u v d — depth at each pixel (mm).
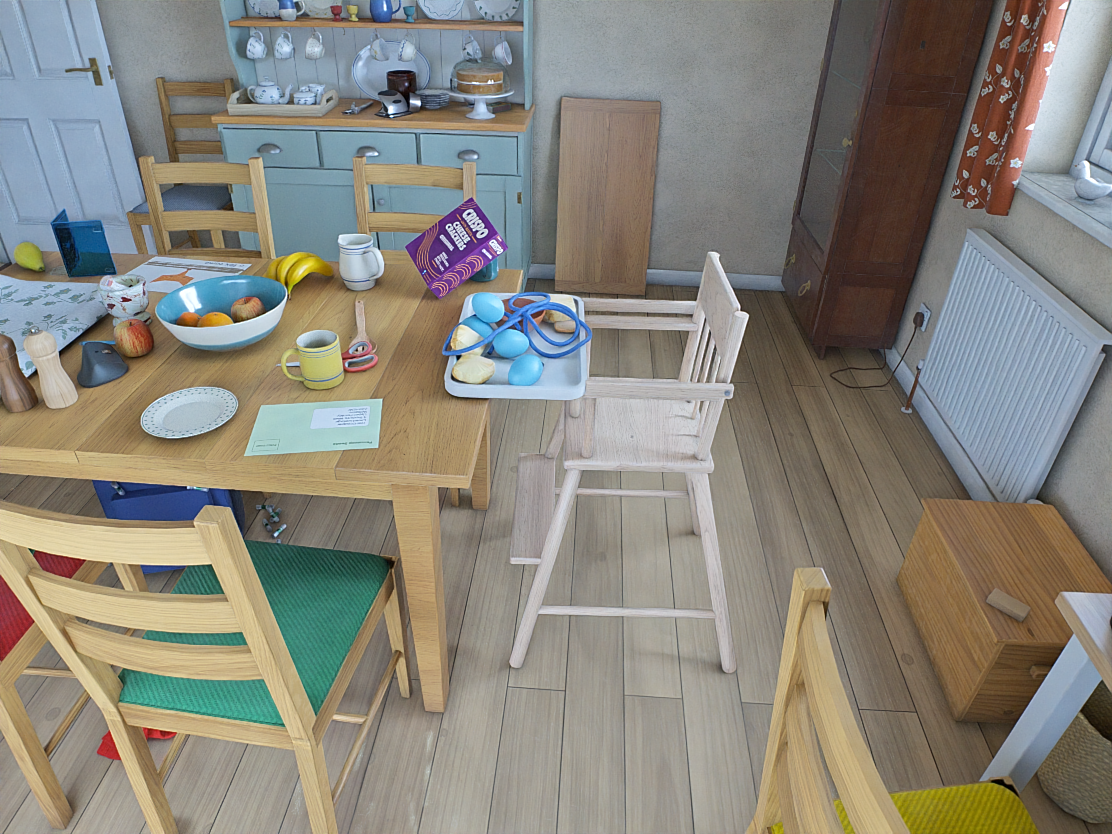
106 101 3314
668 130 3385
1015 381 2066
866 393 2936
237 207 3241
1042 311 1964
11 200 3650
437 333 1657
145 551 879
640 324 1721
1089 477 1843
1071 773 1462
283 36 3236
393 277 1916
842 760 662
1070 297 1957
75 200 3613
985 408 2228
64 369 1491
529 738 1646
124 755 1259
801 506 2343
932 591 1855
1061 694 1093
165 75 3386
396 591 1516
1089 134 2144
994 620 1570
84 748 1585
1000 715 1676
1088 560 1729
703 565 2115
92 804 1481
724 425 2720
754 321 3458
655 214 3608
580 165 3425
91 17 3114
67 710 1662
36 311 1692
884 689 1770
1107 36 2025
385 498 1361
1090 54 2055
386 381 1479
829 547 2187
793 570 2105
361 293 1829
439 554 1479
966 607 1684
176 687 1212
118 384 1447
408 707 1705
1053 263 2040
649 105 3298
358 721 1479
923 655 1857
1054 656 1554
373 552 2127
